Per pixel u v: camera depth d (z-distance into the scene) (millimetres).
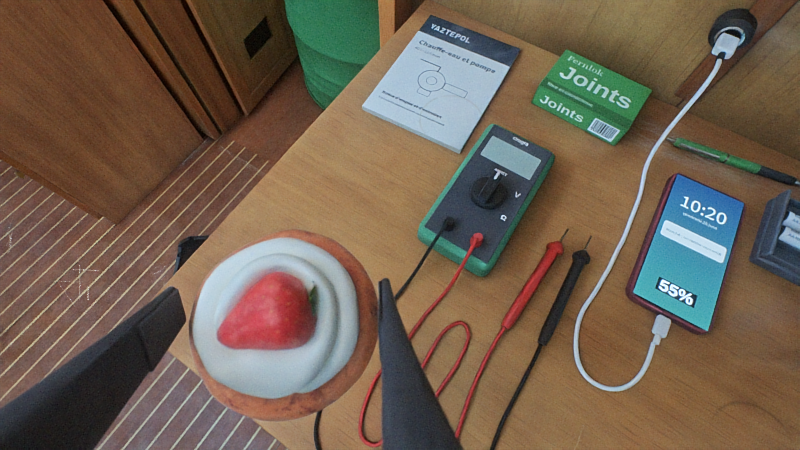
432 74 460
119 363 120
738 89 399
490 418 321
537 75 468
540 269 359
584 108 413
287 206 399
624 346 343
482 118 443
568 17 439
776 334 347
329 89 1435
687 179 399
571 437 315
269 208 399
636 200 398
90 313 1257
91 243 1353
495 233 353
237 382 134
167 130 1358
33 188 1441
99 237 1362
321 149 427
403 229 389
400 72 462
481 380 333
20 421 90
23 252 1341
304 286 146
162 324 141
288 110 1580
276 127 1547
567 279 357
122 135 1227
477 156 386
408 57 471
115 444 1109
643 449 312
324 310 143
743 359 339
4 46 880
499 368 336
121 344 122
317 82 1458
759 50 364
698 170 414
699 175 412
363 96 456
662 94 447
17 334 1231
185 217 1391
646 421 320
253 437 1114
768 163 418
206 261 376
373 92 450
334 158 422
